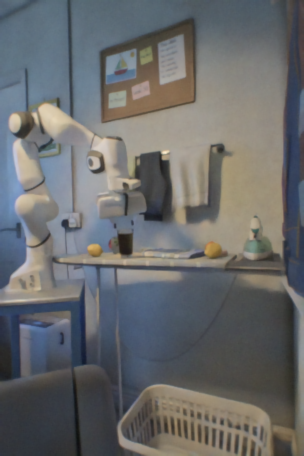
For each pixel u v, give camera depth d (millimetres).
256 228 965
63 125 1123
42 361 1562
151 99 1559
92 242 1759
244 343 1377
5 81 2048
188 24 1461
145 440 1430
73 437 268
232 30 1376
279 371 1312
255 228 965
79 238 1803
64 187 1849
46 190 1284
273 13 1297
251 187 1351
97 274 1248
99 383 305
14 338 1422
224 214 1408
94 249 1231
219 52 1405
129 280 1650
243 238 1371
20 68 2003
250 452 1335
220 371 1430
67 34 1796
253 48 1336
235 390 1400
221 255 1115
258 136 1333
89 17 1739
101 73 1692
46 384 292
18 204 1148
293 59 310
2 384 289
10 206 2083
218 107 1411
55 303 1081
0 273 2139
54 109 1152
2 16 2057
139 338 1628
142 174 1503
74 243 1821
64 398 286
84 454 262
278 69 1292
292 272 296
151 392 1406
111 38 1674
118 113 1652
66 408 281
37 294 1149
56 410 278
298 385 1069
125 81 1628
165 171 1540
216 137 1418
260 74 1325
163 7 1529
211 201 1382
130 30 1618
